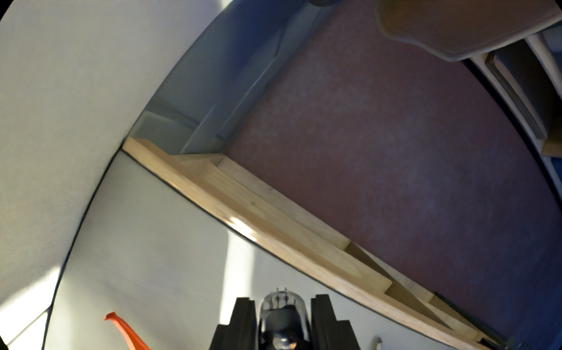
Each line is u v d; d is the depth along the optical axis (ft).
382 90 3.740
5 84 0.179
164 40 0.491
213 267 0.644
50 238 0.479
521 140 4.164
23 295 0.410
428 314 1.695
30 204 0.348
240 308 0.324
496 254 4.305
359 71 3.680
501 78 3.501
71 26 0.233
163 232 0.624
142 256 0.622
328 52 3.609
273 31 1.348
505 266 4.388
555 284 4.899
